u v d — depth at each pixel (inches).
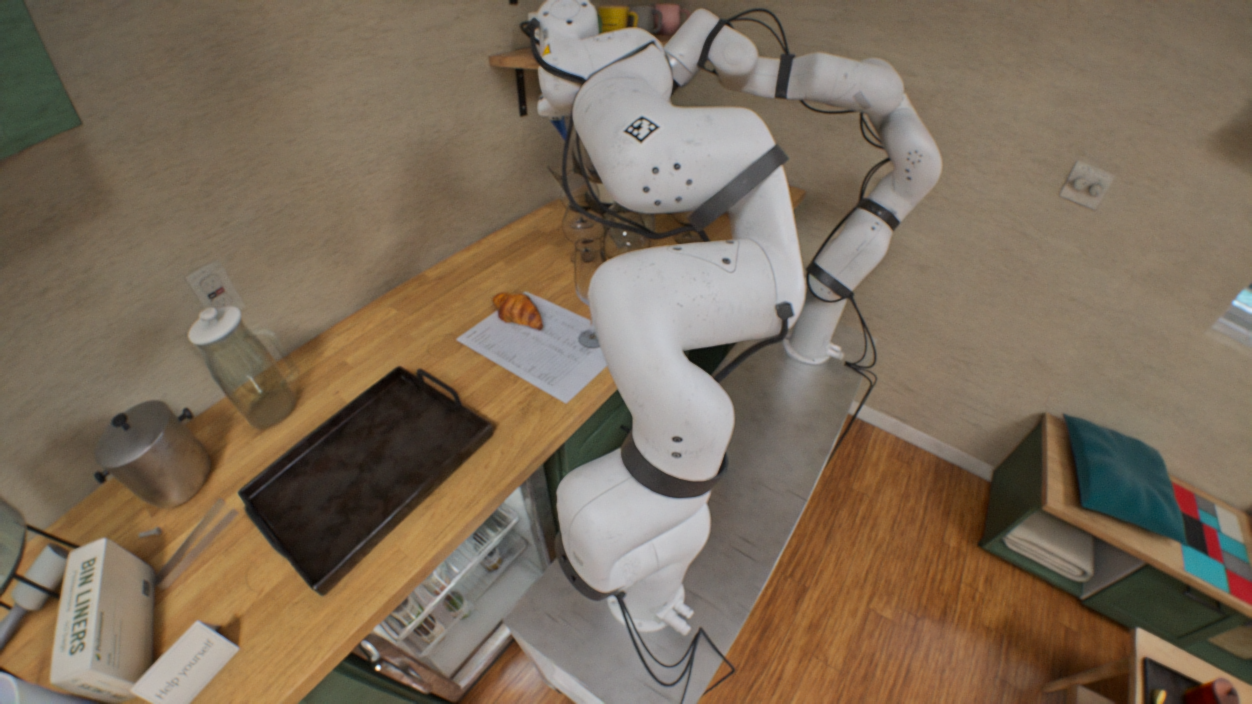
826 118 52.37
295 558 23.20
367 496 26.40
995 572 54.26
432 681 36.75
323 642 20.30
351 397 32.50
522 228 50.53
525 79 44.21
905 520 61.40
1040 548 50.54
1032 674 43.87
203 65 22.35
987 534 55.30
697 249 13.43
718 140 12.62
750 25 50.57
